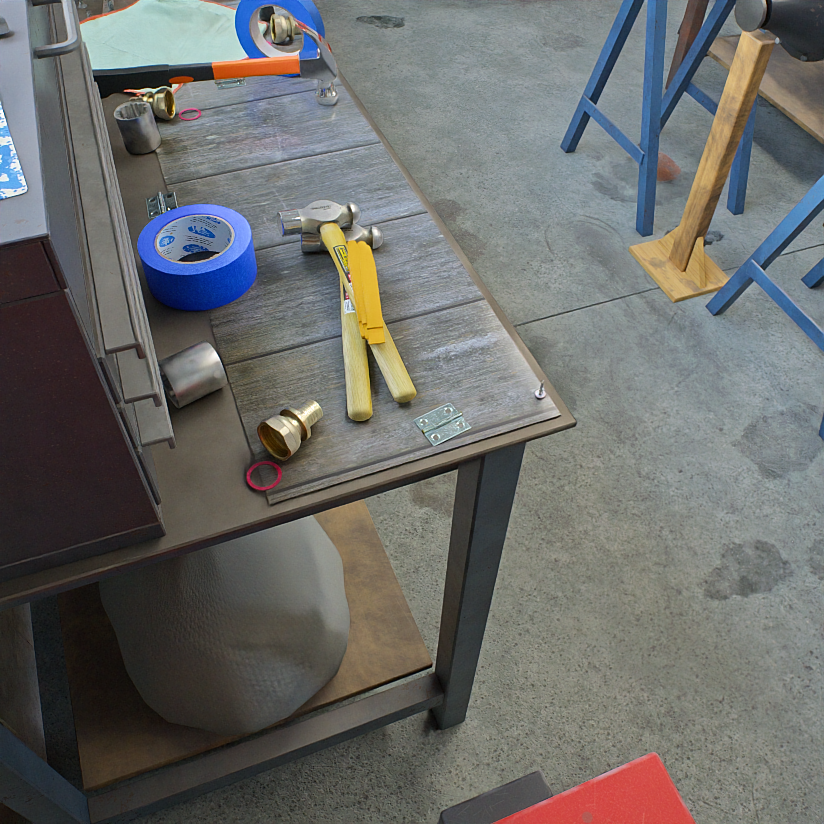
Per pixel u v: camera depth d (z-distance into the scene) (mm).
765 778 1378
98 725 1216
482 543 921
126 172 969
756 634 1556
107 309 536
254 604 1090
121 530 616
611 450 1844
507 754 1399
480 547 927
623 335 2091
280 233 843
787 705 1464
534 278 2227
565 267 2262
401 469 692
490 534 912
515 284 2208
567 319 2124
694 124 2796
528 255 2291
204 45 1181
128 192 942
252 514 658
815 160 2675
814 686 1489
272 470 685
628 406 1932
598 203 2466
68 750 1377
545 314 2134
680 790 1364
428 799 1346
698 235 2138
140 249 796
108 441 539
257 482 679
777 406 1946
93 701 1240
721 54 2731
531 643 1535
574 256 2295
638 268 2269
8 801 962
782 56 2744
